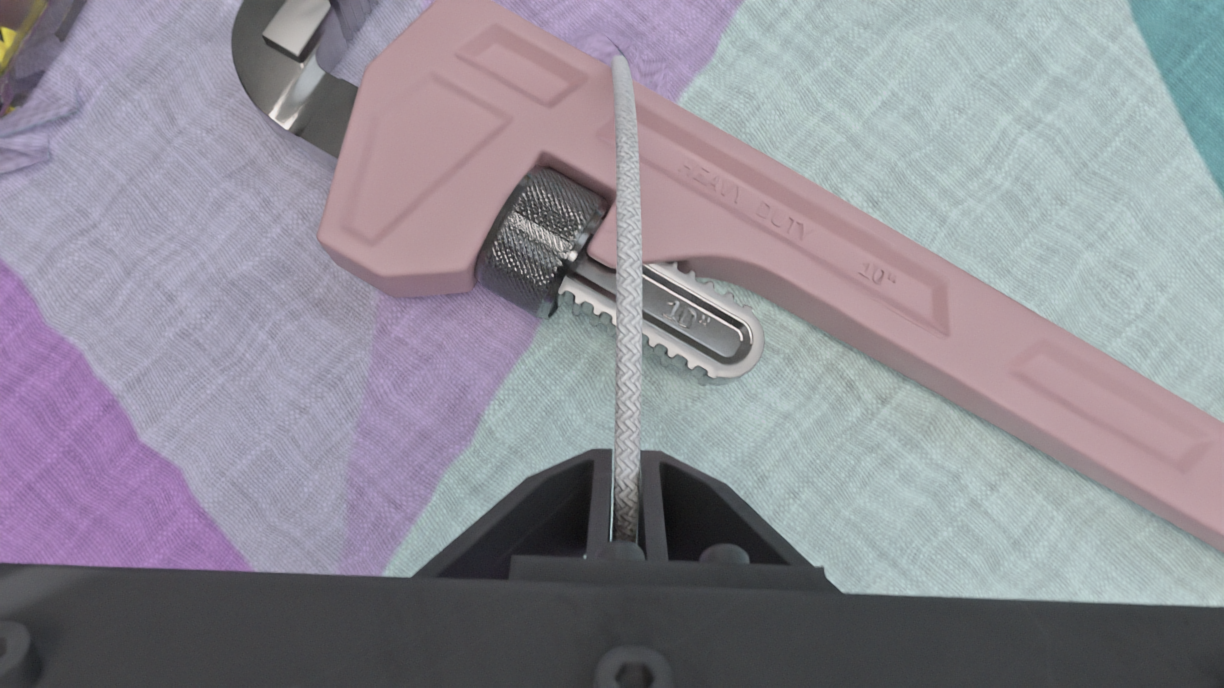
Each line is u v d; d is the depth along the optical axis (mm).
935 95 213
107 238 207
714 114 212
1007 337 189
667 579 66
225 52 212
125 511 201
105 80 211
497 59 195
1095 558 203
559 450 204
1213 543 193
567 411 205
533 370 205
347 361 205
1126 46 215
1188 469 188
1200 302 209
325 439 203
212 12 213
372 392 204
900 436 205
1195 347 208
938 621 58
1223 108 213
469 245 182
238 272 207
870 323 186
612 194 190
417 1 214
